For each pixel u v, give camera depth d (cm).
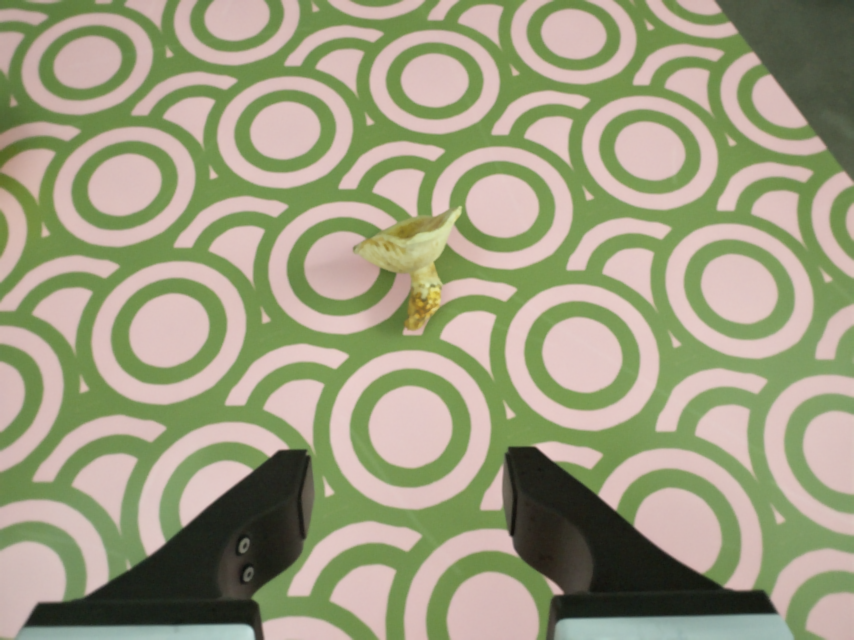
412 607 31.0
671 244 38.1
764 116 41.4
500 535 32.2
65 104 41.2
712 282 37.2
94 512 32.4
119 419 34.1
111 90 41.6
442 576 31.5
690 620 12.3
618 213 38.8
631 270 37.5
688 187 39.5
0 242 37.7
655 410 34.6
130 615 12.3
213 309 36.3
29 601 30.9
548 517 16.7
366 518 32.4
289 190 39.1
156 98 41.4
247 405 34.4
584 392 34.9
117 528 32.1
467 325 36.2
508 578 31.5
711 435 34.1
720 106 41.7
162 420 34.1
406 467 33.4
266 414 34.3
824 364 35.6
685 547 32.1
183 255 37.5
